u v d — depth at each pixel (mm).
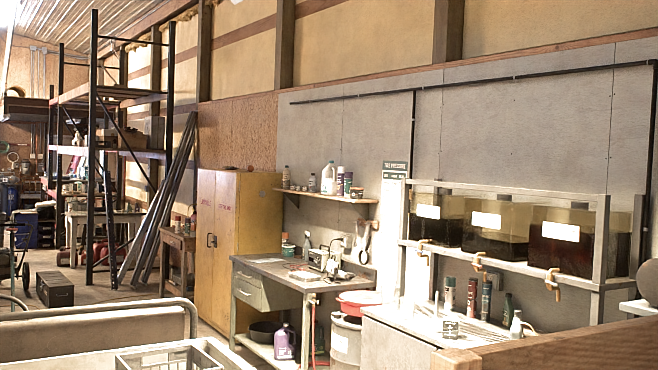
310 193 5020
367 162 4694
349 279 4508
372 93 4569
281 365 4741
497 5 3763
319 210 5323
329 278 4628
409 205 4183
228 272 5770
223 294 5876
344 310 4055
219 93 7872
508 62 3483
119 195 11185
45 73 14895
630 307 2242
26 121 14745
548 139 3240
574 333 706
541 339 676
